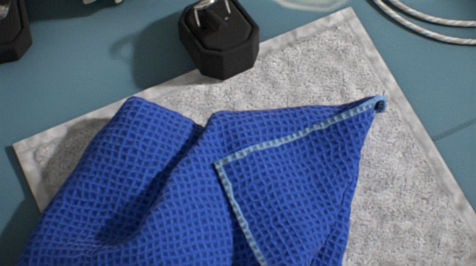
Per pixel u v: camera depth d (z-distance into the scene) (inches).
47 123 30.90
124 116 29.61
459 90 31.92
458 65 32.29
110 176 28.93
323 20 32.60
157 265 27.52
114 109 31.00
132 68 31.80
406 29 32.77
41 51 31.93
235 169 28.96
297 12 32.88
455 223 29.88
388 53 32.38
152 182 28.86
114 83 31.56
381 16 32.94
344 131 29.59
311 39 32.29
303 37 32.31
